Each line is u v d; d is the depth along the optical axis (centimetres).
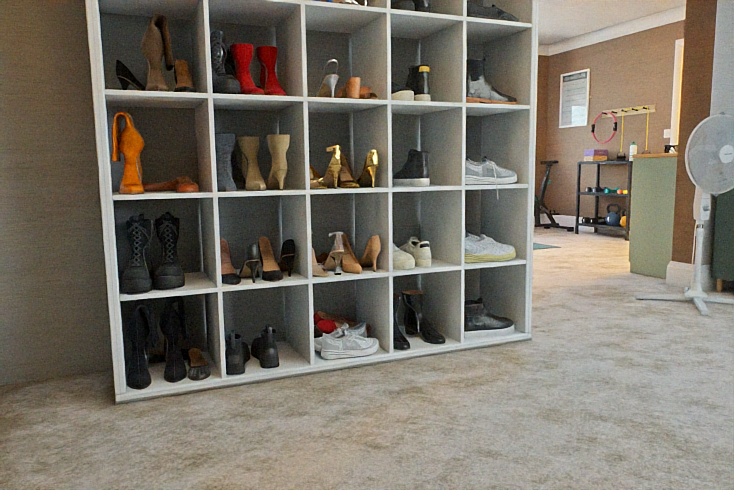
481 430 184.9
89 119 231.4
